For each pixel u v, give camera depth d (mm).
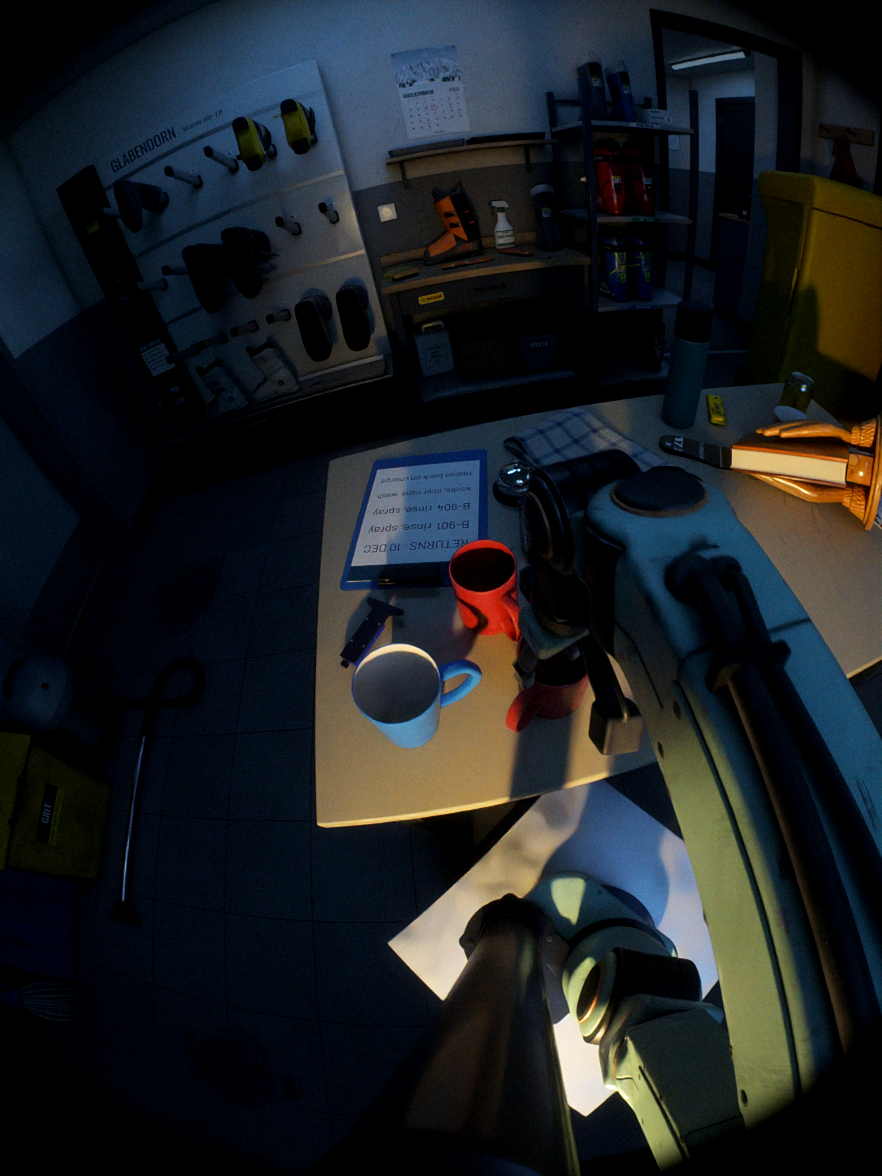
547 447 753
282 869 992
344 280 1795
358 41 966
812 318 1160
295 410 2033
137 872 988
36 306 1319
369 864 983
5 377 1232
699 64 1758
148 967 773
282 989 757
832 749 54
